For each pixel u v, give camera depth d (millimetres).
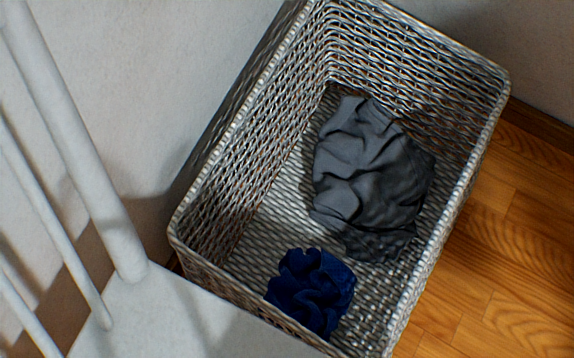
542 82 1486
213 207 1495
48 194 1019
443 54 1390
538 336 1419
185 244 1311
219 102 1389
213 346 940
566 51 1409
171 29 1149
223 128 1445
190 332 947
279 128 1472
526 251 1481
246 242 1492
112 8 999
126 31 1046
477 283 1459
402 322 1334
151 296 965
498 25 1450
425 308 1443
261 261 1477
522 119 1555
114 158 1135
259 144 1577
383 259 1456
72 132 787
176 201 1376
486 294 1451
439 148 1555
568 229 1496
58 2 900
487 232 1497
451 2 1473
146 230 1311
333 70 1575
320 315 1392
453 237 1494
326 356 934
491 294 1451
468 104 1433
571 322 1428
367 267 1468
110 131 1099
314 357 933
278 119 1453
